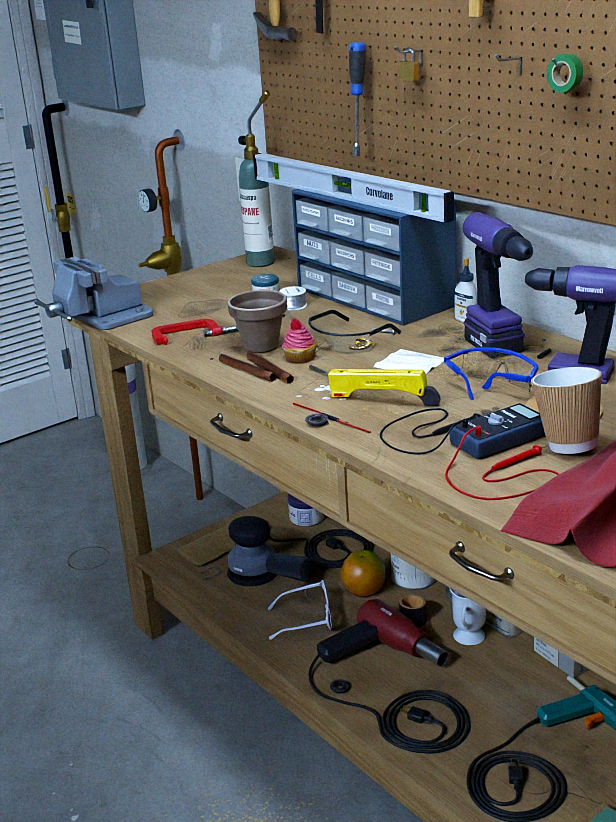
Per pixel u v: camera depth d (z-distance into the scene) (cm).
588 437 156.7
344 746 207.6
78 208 355.6
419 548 165.5
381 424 173.4
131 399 343.2
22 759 234.9
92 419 394.8
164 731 240.3
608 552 135.1
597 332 180.7
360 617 223.4
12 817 219.7
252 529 242.3
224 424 202.7
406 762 191.7
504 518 144.7
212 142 279.5
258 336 202.0
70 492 344.8
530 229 202.7
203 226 296.3
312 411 179.5
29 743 239.4
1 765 233.6
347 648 217.2
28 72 342.9
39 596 292.0
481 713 202.1
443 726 198.2
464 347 201.2
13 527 326.7
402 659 218.0
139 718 244.8
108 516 329.3
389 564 249.8
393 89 216.3
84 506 335.9
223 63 264.5
